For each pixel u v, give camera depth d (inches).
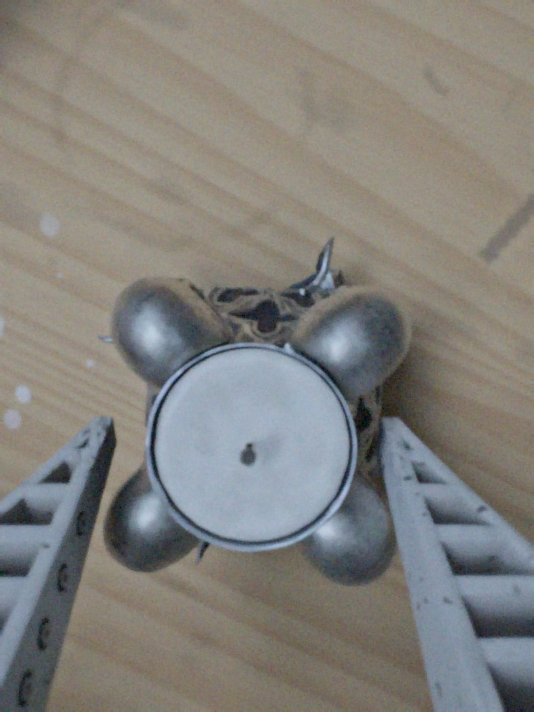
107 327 7.54
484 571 3.94
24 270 7.51
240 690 7.87
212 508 4.23
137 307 4.21
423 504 4.05
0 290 7.54
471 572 3.94
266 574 7.74
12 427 7.68
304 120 7.26
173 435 4.19
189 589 7.78
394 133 7.24
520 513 7.57
